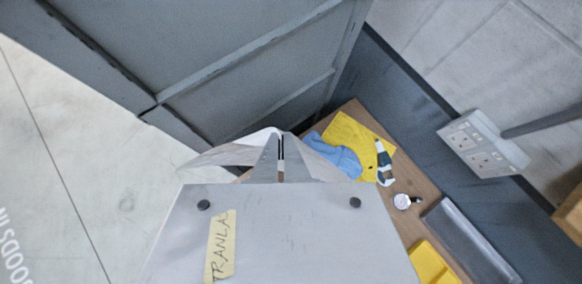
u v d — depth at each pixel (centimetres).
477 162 46.2
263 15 34.1
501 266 61.8
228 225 9.3
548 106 34.3
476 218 62.5
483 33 35.7
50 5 18.9
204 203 10.0
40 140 155.6
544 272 53.8
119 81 26.3
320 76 68.5
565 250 45.9
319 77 68.4
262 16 34.1
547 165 39.3
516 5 30.7
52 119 160.6
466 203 62.3
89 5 20.1
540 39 30.7
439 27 40.8
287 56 47.9
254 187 11.1
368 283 7.7
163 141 159.8
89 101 166.1
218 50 34.2
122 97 28.4
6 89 165.7
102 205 145.0
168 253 8.3
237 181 65.6
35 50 19.0
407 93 56.5
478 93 41.9
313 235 9.1
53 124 159.5
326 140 70.7
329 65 66.7
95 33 22.2
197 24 28.4
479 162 45.7
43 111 162.1
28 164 150.4
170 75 32.4
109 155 154.9
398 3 44.6
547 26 29.4
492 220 57.9
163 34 26.6
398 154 70.6
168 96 33.5
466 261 61.8
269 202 10.4
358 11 48.4
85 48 21.3
